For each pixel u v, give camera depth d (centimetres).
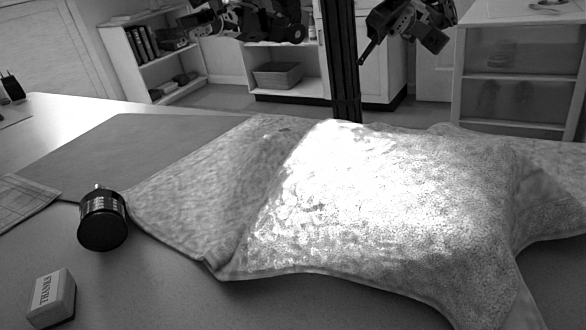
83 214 44.4
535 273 33.2
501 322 24.7
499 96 140.7
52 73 303.2
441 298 29.7
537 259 34.4
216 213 47.4
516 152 31.7
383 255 31.0
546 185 32.3
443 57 254.0
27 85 289.7
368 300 33.6
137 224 47.0
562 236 33.1
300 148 38.3
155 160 62.9
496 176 29.5
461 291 27.6
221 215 47.0
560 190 32.4
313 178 34.4
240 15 98.7
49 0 292.4
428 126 245.3
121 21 318.1
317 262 35.0
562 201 32.4
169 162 61.4
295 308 34.1
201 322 34.4
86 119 87.6
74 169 64.9
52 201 57.7
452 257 27.4
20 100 111.7
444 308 29.6
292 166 36.8
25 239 50.2
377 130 58.9
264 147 50.6
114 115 85.4
